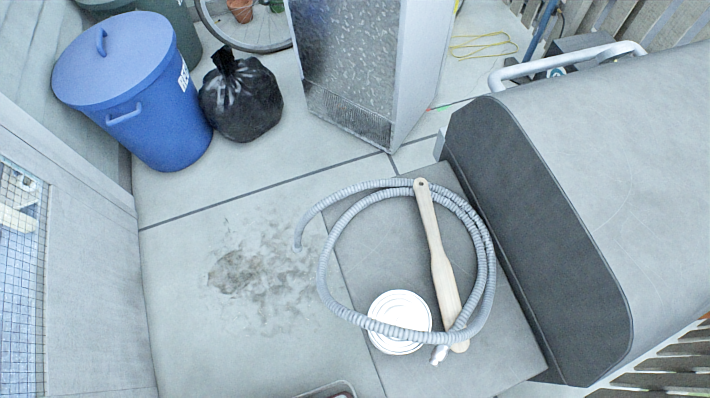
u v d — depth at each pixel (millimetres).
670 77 443
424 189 555
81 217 1074
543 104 414
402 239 562
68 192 1039
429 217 537
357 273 538
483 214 570
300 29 1233
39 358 736
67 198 1027
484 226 556
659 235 332
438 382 468
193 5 1958
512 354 483
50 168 979
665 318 315
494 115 443
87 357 889
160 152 1410
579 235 350
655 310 309
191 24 1737
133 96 1098
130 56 1090
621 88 430
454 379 470
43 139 995
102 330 997
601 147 384
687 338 1160
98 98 1040
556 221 384
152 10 1440
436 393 462
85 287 987
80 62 1077
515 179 444
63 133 1119
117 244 1248
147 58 1103
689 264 319
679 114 411
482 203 561
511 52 1930
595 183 362
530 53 1709
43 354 752
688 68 454
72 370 816
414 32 1056
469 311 466
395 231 567
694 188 358
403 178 609
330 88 1445
